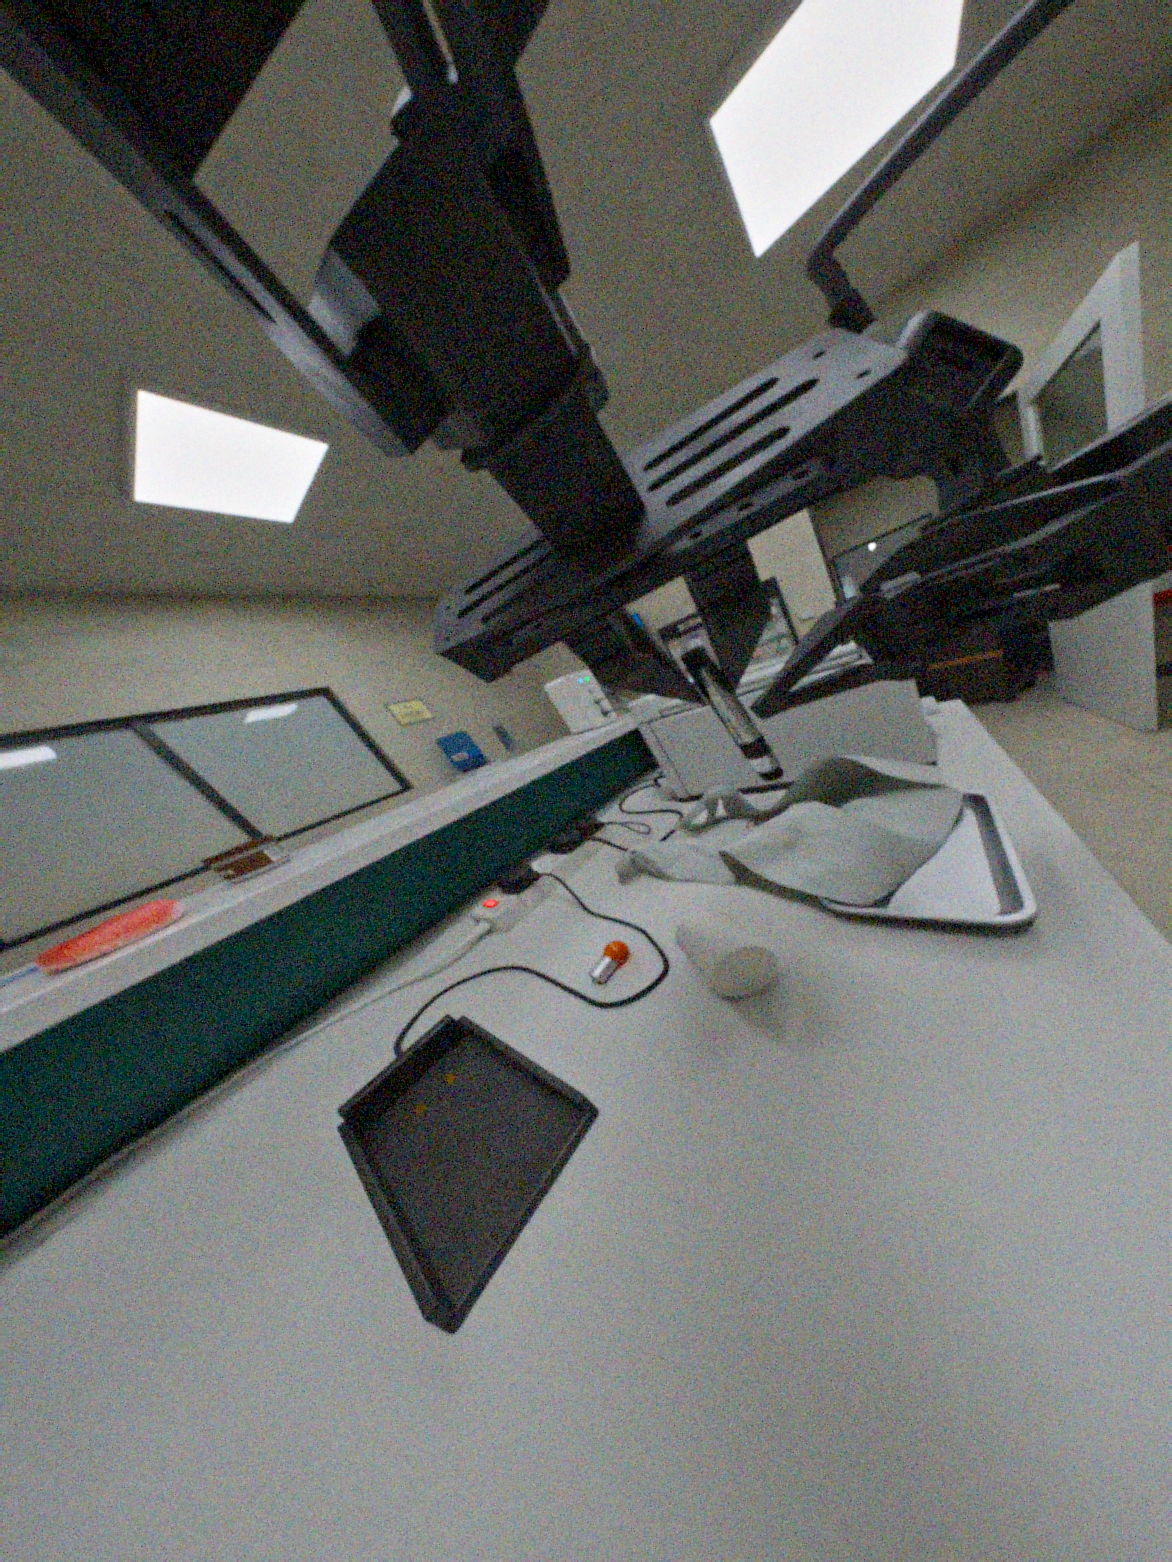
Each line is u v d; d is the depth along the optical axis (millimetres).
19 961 1646
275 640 2585
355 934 485
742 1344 131
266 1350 172
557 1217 182
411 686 3233
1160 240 1586
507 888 496
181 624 2255
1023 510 133
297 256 1068
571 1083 246
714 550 117
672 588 3203
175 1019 364
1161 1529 88
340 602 2951
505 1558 111
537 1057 274
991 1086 173
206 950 389
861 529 4741
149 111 51
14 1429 176
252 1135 295
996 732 2332
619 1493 114
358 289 67
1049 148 1507
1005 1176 147
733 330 1824
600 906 447
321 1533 124
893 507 4511
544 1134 214
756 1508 105
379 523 2288
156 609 2191
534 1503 117
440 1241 183
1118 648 1760
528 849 714
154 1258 230
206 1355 178
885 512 4564
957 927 258
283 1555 123
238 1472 142
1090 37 1211
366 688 2957
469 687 3665
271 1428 149
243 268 60
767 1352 128
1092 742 1851
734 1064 222
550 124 994
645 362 1827
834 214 1465
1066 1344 112
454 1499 122
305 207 986
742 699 542
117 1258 238
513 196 71
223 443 1463
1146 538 113
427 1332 160
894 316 1973
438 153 59
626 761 1012
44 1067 310
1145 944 208
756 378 107
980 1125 162
